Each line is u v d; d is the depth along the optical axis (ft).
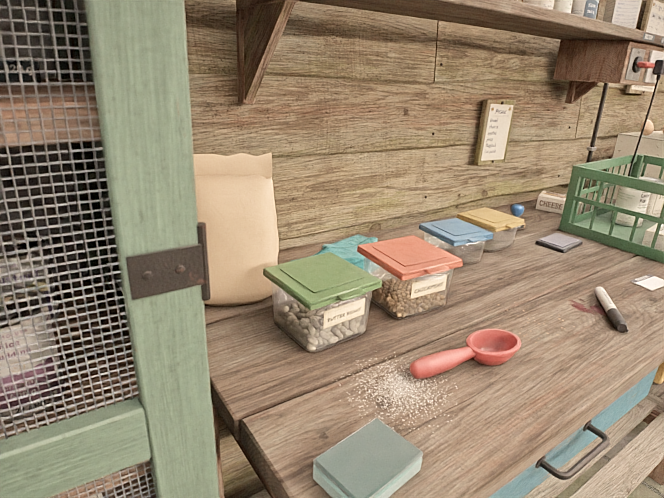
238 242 2.235
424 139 3.689
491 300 2.580
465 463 1.485
